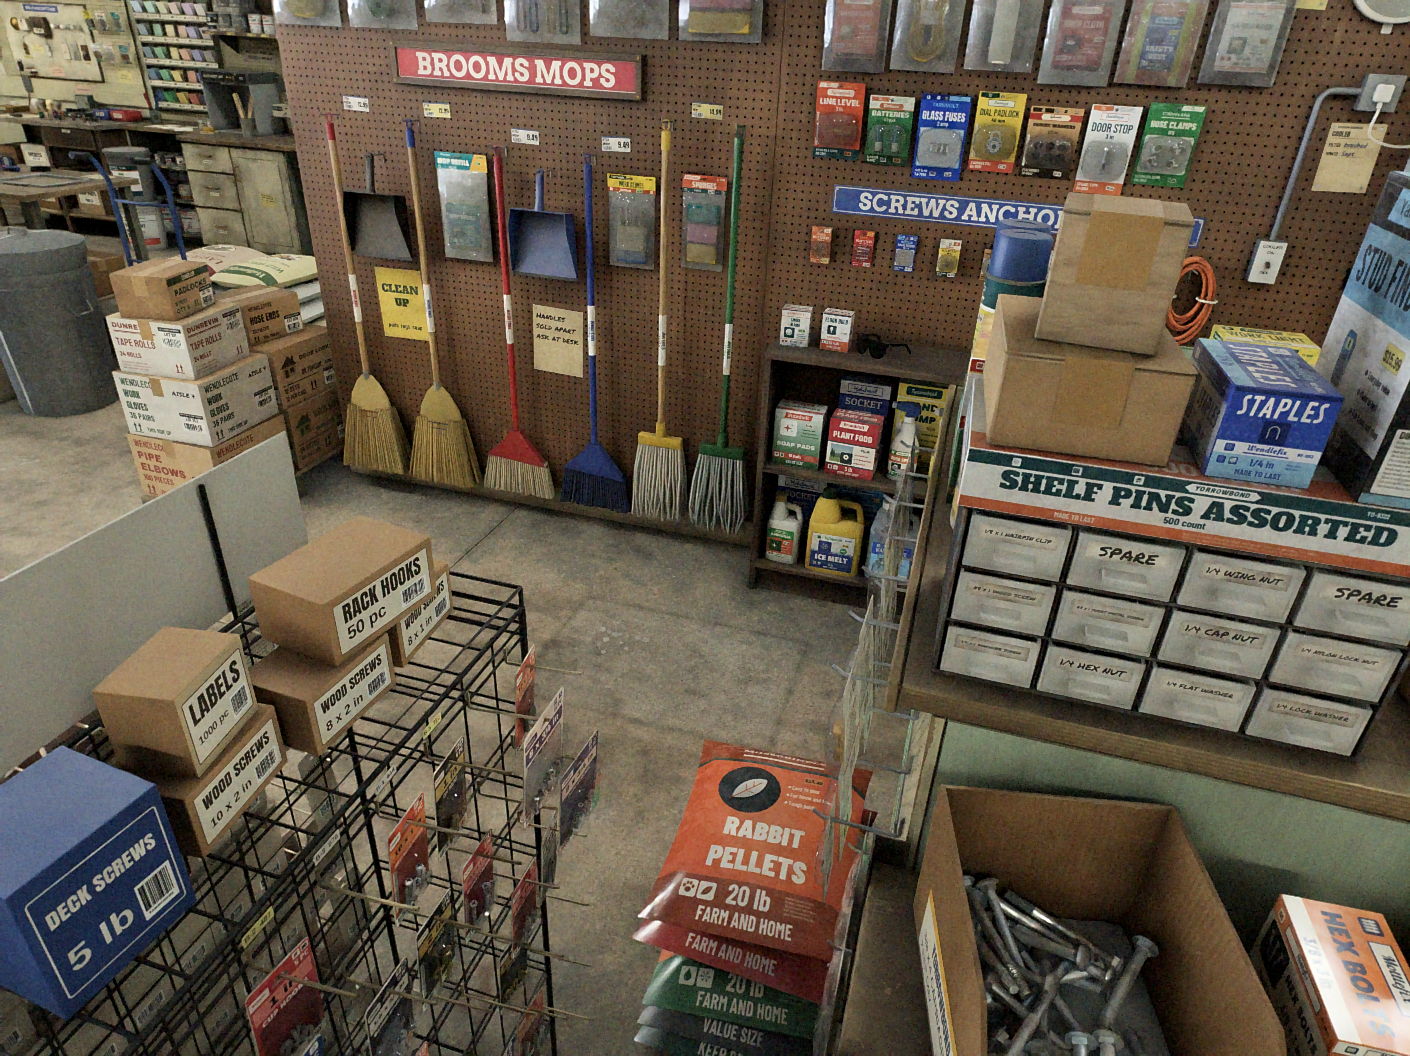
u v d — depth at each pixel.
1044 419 0.662
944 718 0.771
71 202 7.691
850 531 3.063
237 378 3.301
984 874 0.779
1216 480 0.644
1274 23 2.285
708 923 1.498
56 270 4.072
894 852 0.844
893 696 0.775
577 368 3.363
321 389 3.746
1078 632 0.747
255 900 1.222
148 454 3.330
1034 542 0.701
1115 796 0.756
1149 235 0.611
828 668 2.882
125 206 5.291
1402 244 0.616
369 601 0.900
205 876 1.113
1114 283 0.632
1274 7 2.271
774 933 1.480
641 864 2.175
